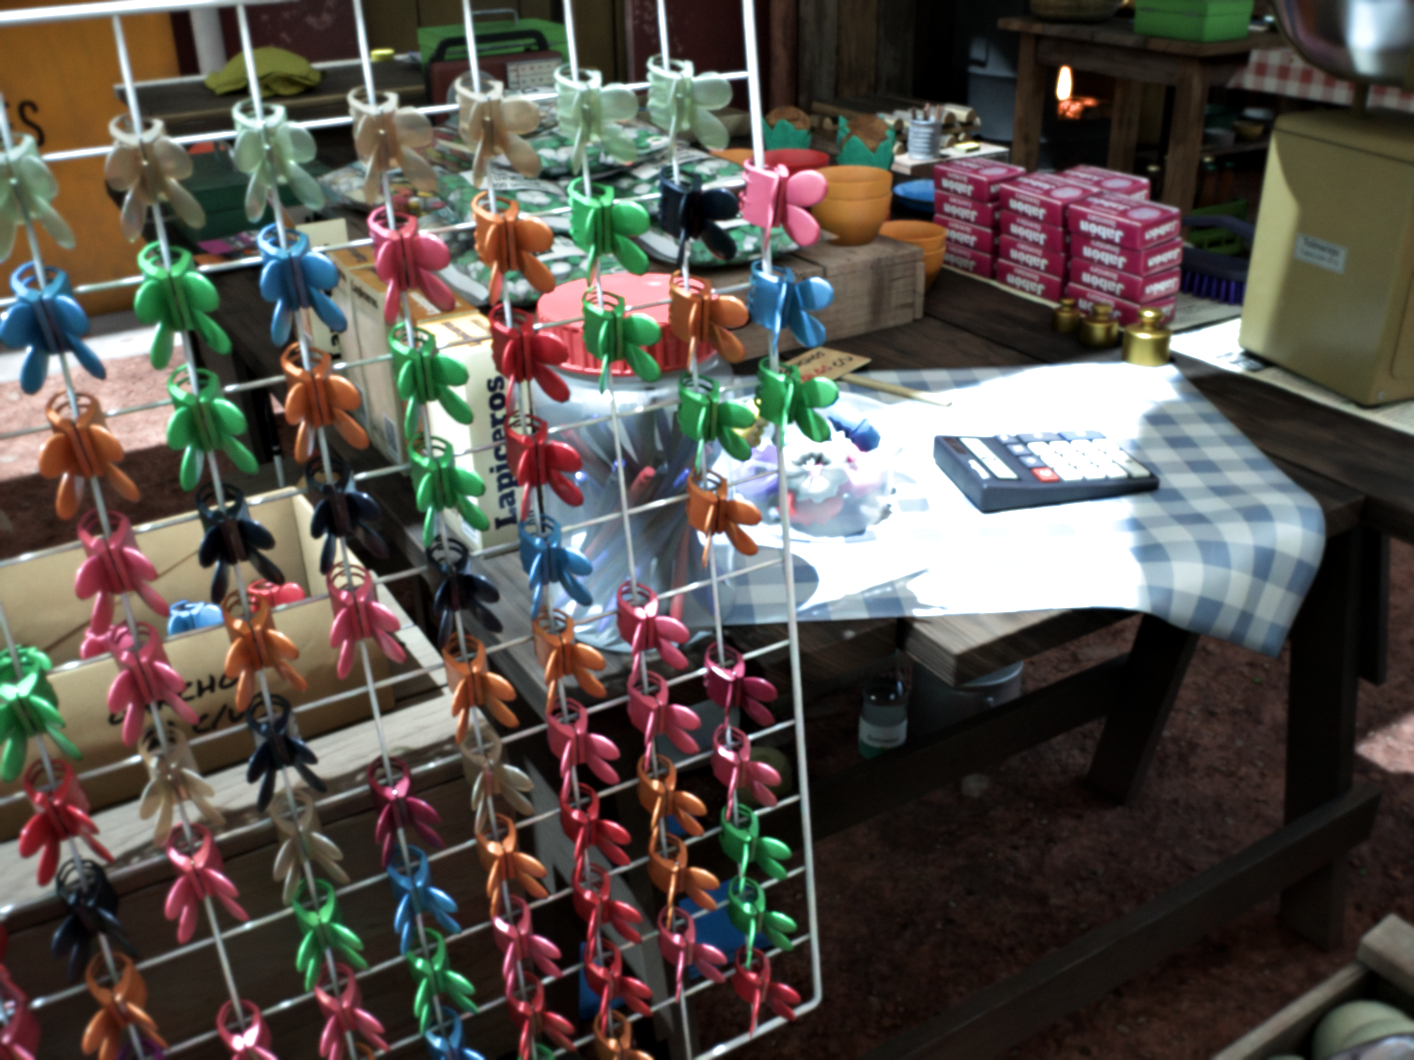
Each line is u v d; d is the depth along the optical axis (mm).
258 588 841
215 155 1747
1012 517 946
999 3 4068
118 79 3536
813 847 1674
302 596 800
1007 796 1755
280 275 555
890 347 1278
